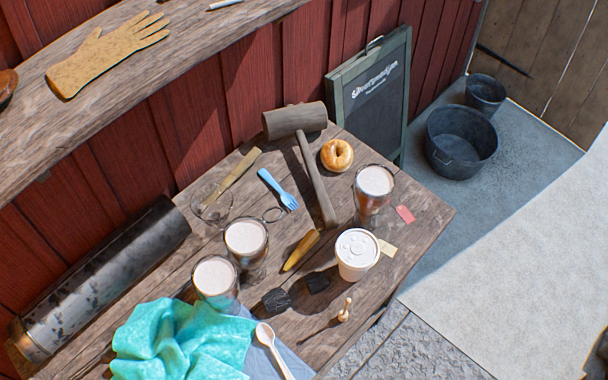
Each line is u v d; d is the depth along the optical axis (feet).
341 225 3.518
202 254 3.348
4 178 1.475
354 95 4.857
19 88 1.779
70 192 2.781
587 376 4.964
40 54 1.926
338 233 3.475
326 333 3.019
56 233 2.872
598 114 6.770
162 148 3.309
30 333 2.526
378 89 5.186
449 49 7.013
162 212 3.105
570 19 6.070
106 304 2.917
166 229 3.087
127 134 2.924
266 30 3.390
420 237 3.463
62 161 2.573
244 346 2.878
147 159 3.245
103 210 3.165
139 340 2.776
